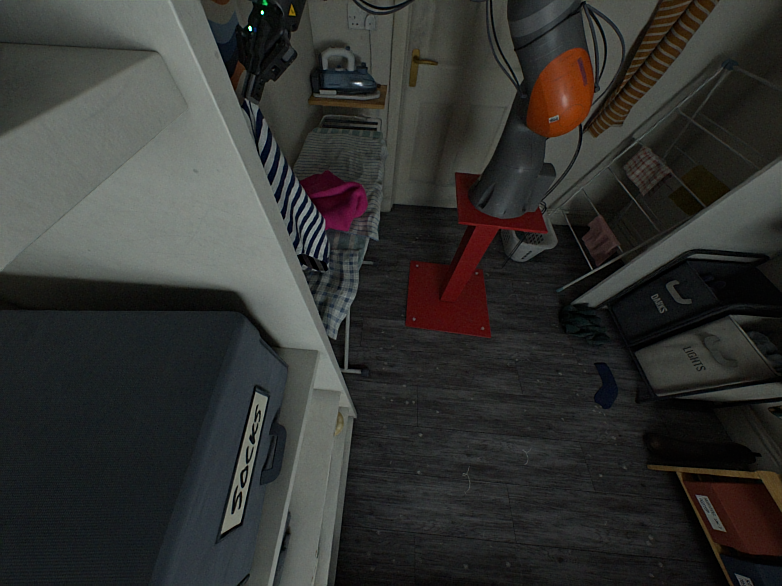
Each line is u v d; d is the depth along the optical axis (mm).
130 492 146
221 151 116
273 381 288
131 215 157
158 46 86
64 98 64
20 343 193
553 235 1703
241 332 206
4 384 176
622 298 1541
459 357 1446
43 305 300
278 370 303
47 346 192
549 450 1203
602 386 1373
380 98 1291
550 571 979
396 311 1603
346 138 1129
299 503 514
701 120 1419
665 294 1256
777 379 873
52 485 147
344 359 1341
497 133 1637
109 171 74
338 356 1432
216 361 189
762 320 1034
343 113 1538
